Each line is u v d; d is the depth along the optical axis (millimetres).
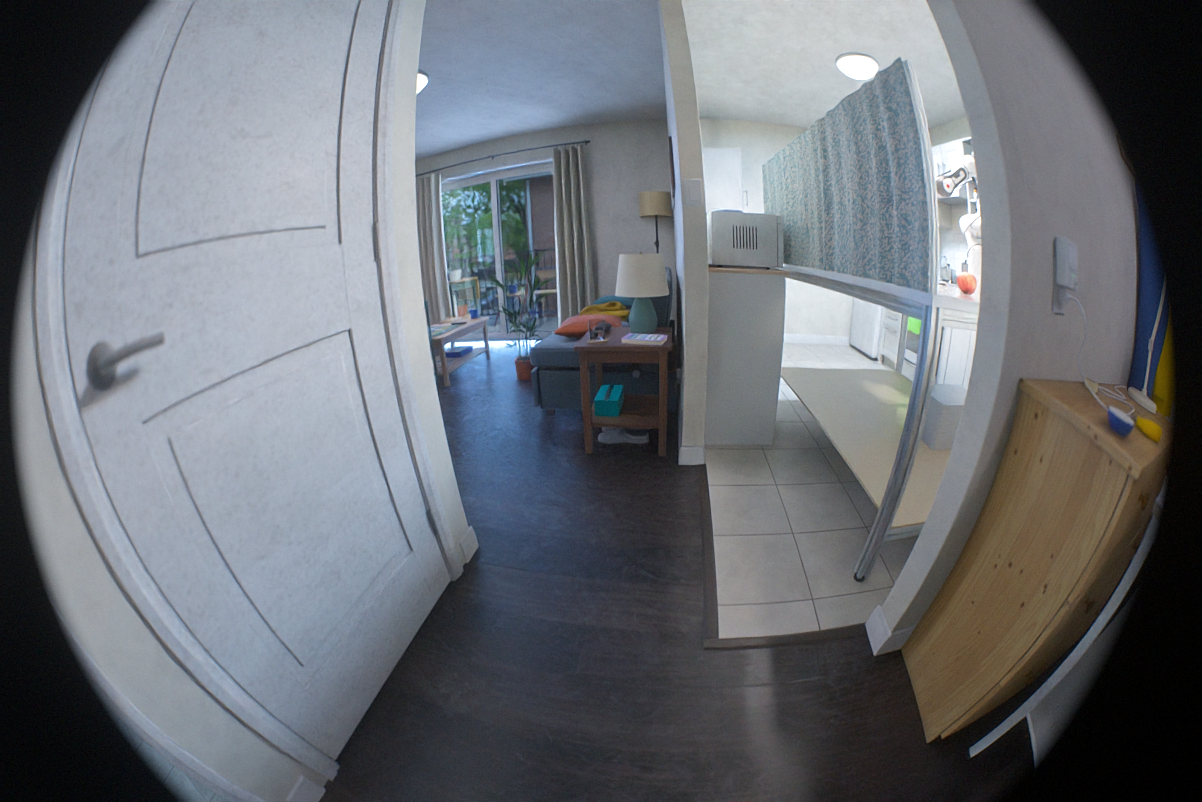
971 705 253
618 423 1867
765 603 962
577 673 808
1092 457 163
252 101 336
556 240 3939
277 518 516
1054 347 336
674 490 1598
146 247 224
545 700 726
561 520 1454
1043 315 332
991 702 217
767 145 3280
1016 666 188
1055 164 198
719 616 949
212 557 349
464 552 1204
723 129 3325
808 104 2454
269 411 523
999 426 429
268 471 510
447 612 998
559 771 529
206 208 327
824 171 1118
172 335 304
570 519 1458
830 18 1083
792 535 1227
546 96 2728
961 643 398
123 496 189
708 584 1074
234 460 434
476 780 484
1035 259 309
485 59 1894
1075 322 290
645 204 3503
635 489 1629
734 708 649
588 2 1330
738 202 3246
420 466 997
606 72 2300
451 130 3241
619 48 1903
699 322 1574
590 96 2796
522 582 1140
